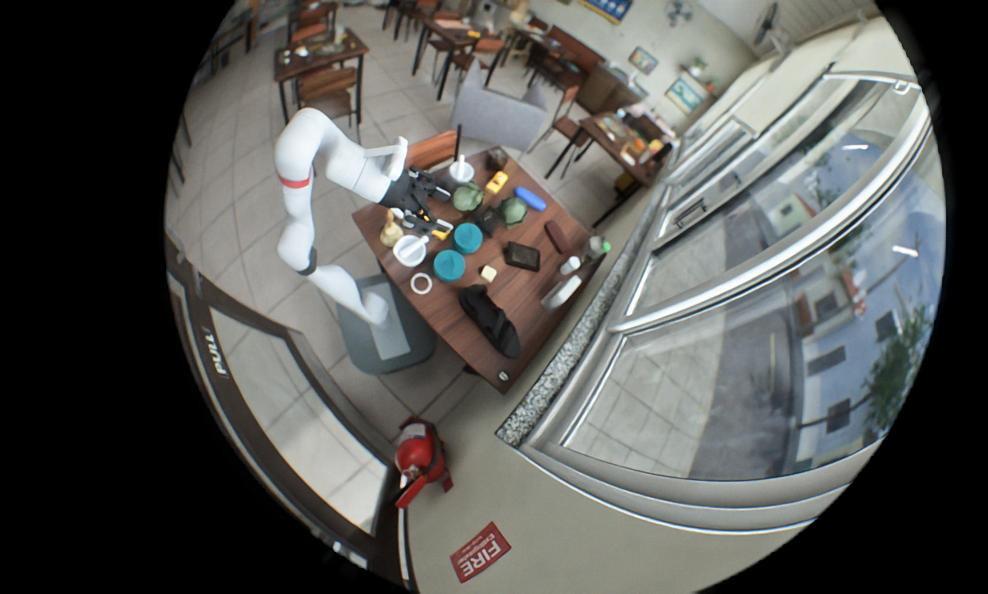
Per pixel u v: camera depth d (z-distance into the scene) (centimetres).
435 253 75.3
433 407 97.5
